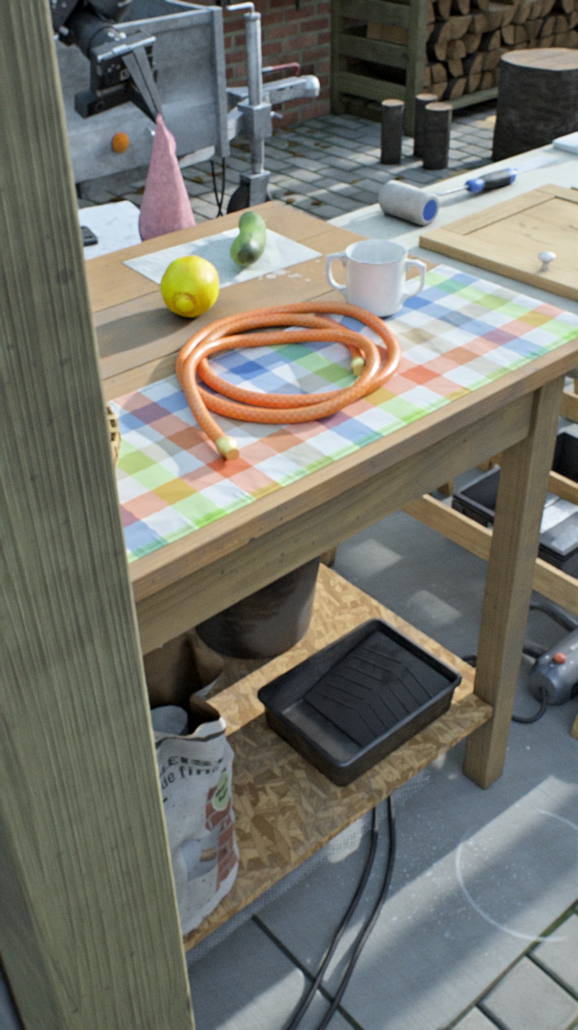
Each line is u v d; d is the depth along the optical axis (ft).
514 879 5.245
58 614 1.670
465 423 3.747
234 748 5.137
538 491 4.563
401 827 5.516
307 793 4.902
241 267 4.774
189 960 4.906
